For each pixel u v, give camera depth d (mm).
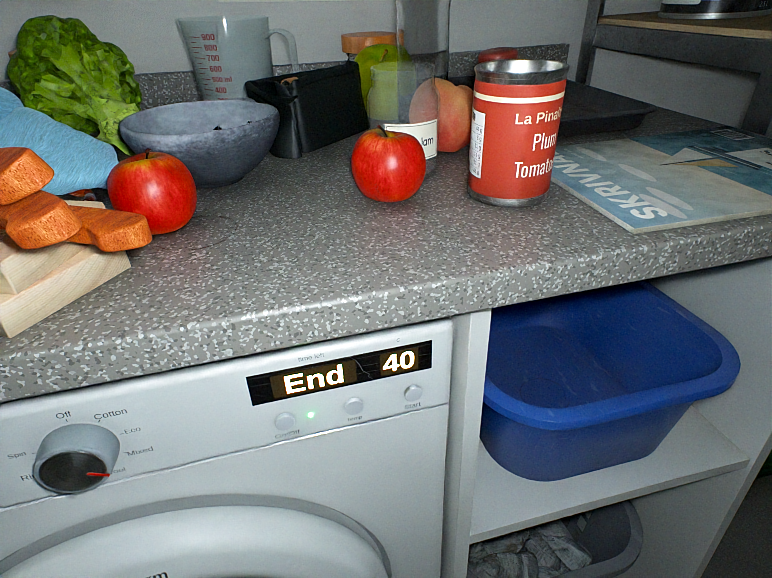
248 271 351
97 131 663
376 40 721
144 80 748
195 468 429
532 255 357
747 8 724
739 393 651
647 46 760
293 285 333
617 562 789
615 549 864
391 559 585
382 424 463
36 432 361
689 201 417
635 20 779
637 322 727
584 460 609
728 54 639
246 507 458
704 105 1055
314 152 590
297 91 557
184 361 309
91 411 364
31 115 467
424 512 554
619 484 624
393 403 444
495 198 432
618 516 881
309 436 446
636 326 730
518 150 404
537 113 389
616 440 597
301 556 464
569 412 517
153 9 723
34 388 292
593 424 518
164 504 452
